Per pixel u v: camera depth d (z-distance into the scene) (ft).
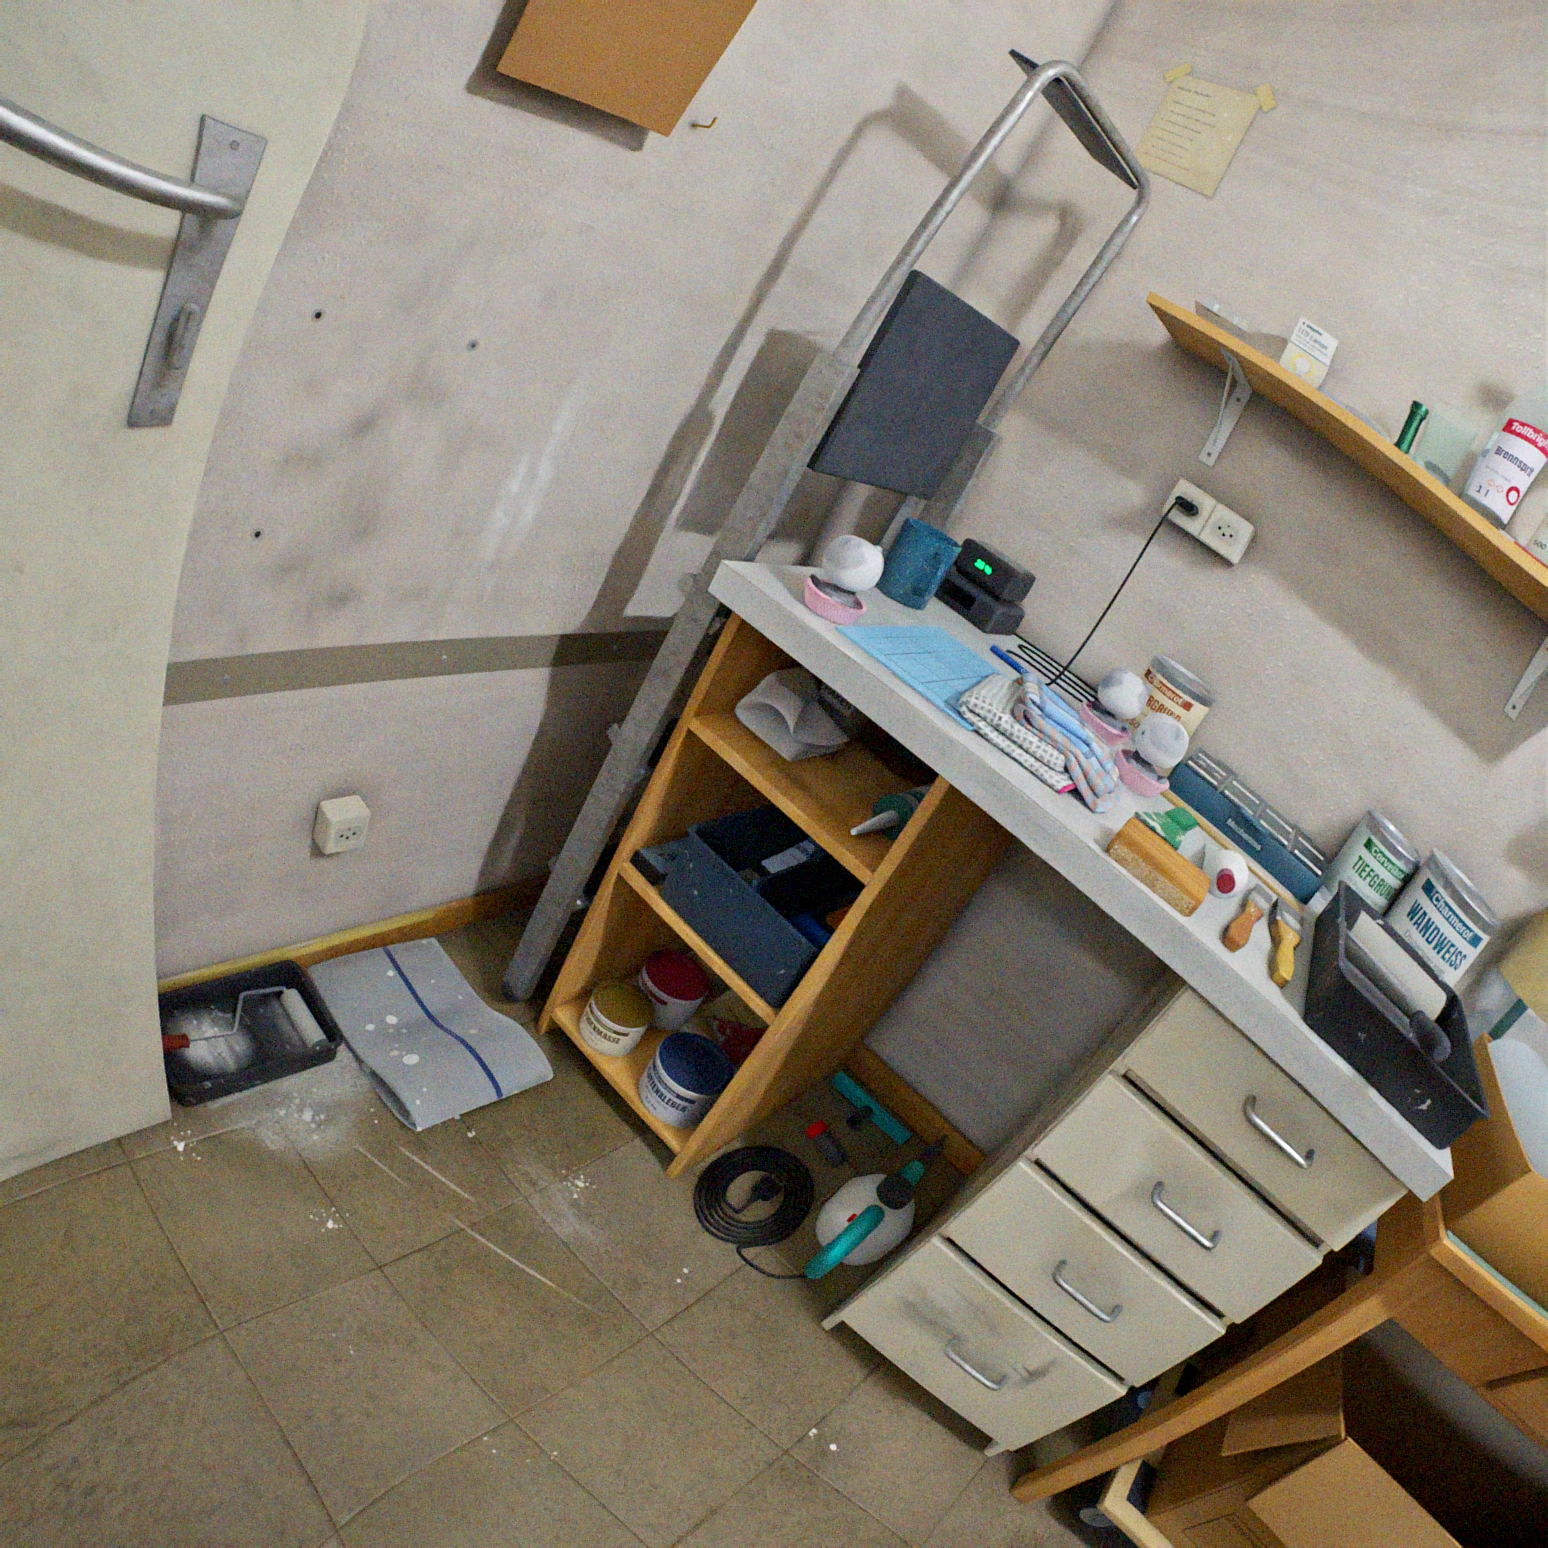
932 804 3.037
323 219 1.934
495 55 1.866
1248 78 3.001
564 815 4.955
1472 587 2.961
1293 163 2.984
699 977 4.696
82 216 1.113
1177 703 3.577
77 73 1.026
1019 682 3.298
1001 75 3.208
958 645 3.588
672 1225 3.858
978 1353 3.110
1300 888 3.109
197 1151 2.921
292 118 1.247
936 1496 2.934
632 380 3.306
